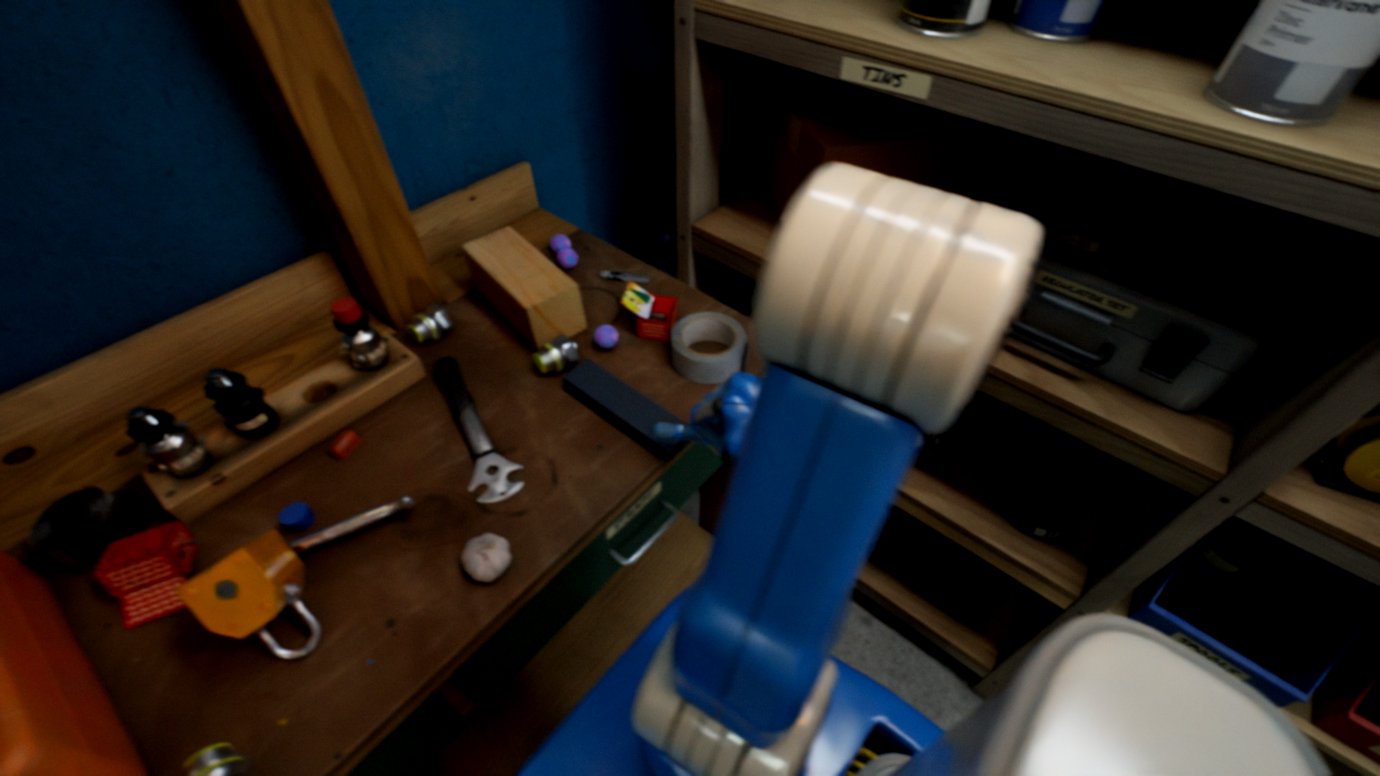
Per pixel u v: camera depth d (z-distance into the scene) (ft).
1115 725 0.681
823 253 0.743
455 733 2.448
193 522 2.277
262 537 1.930
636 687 1.728
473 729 3.732
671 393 2.772
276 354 2.909
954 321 0.686
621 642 4.109
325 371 2.662
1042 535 3.518
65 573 2.130
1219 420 2.625
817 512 0.898
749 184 5.409
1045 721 0.686
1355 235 2.654
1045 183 3.128
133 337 2.545
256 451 2.356
